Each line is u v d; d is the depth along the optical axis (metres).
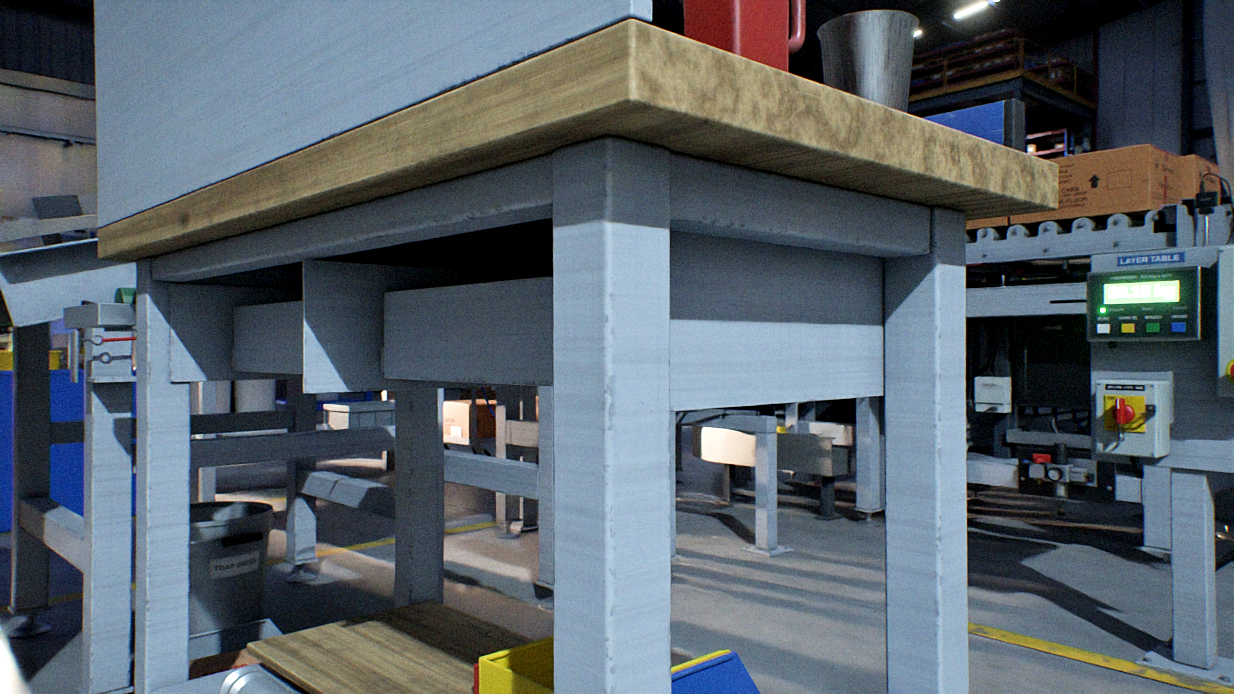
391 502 2.025
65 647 1.928
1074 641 1.939
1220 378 1.664
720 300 0.605
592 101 0.430
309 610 2.167
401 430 1.356
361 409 4.112
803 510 3.452
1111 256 1.866
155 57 0.955
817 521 3.236
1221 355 1.663
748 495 3.799
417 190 0.623
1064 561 2.651
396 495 1.367
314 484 2.331
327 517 3.346
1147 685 1.696
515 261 1.145
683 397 0.579
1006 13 28.400
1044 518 3.307
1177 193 2.820
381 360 0.848
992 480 2.912
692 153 0.518
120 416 1.526
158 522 1.101
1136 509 3.501
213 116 0.826
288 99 0.700
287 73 0.701
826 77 0.653
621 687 0.473
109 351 1.515
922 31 29.576
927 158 0.597
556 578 0.499
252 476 4.432
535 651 0.880
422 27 0.548
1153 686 1.691
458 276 0.926
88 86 9.064
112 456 1.518
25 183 8.736
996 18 29.131
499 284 0.703
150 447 1.095
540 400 2.190
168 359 1.108
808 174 0.582
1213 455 1.737
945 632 0.716
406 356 0.813
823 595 2.278
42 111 8.835
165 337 1.106
